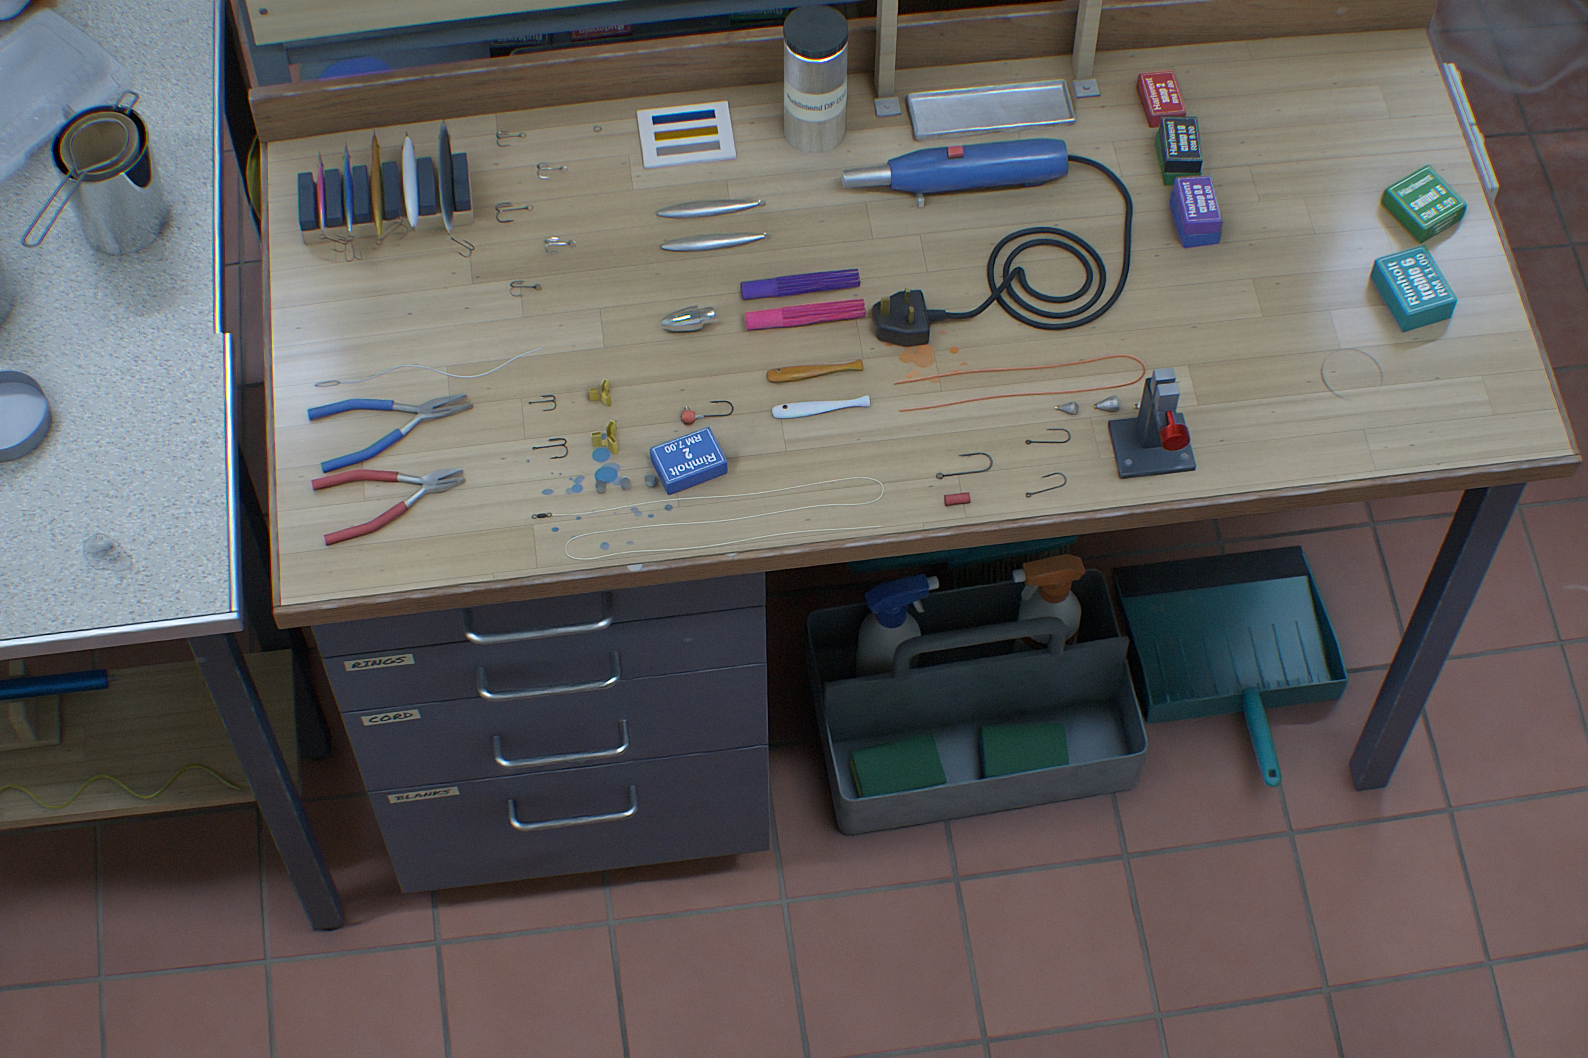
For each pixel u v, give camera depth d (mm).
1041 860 3009
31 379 2351
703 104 2531
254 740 2512
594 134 2517
